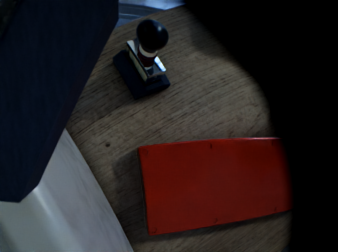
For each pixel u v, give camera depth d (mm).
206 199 216
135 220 278
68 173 151
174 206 230
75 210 122
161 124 239
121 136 258
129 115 249
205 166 208
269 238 213
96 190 225
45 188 100
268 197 182
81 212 131
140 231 280
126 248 227
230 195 203
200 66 197
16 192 56
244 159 186
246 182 192
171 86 221
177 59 206
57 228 98
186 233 261
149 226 245
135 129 251
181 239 264
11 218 101
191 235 259
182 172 219
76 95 52
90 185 207
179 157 216
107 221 196
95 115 261
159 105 233
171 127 236
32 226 99
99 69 243
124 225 284
